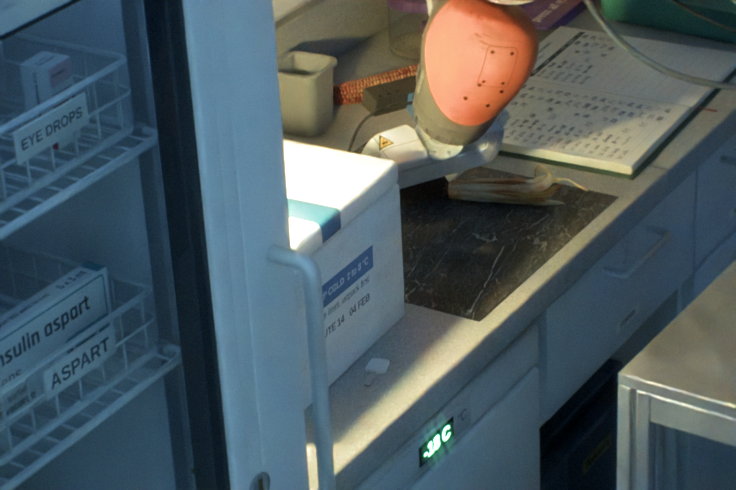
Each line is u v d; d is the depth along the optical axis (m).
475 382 2.292
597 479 2.839
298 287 2.043
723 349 2.268
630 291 2.630
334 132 2.739
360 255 2.149
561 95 2.775
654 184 2.555
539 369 2.464
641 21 3.023
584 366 2.553
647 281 2.673
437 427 2.231
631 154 2.595
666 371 2.232
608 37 2.964
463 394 2.272
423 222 2.483
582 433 2.775
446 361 2.187
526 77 2.291
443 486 2.274
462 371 2.199
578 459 2.763
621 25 3.037
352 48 3.007
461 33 2.255
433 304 2.298
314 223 2.061
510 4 2.244
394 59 2.961
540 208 2.502
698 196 2.766
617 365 2.909
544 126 2.686
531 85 2.811
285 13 2.869
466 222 2.477
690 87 2.785
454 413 2.260
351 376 2.168
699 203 2.775
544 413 2.490
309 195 2.119
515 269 2.363
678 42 2.966
